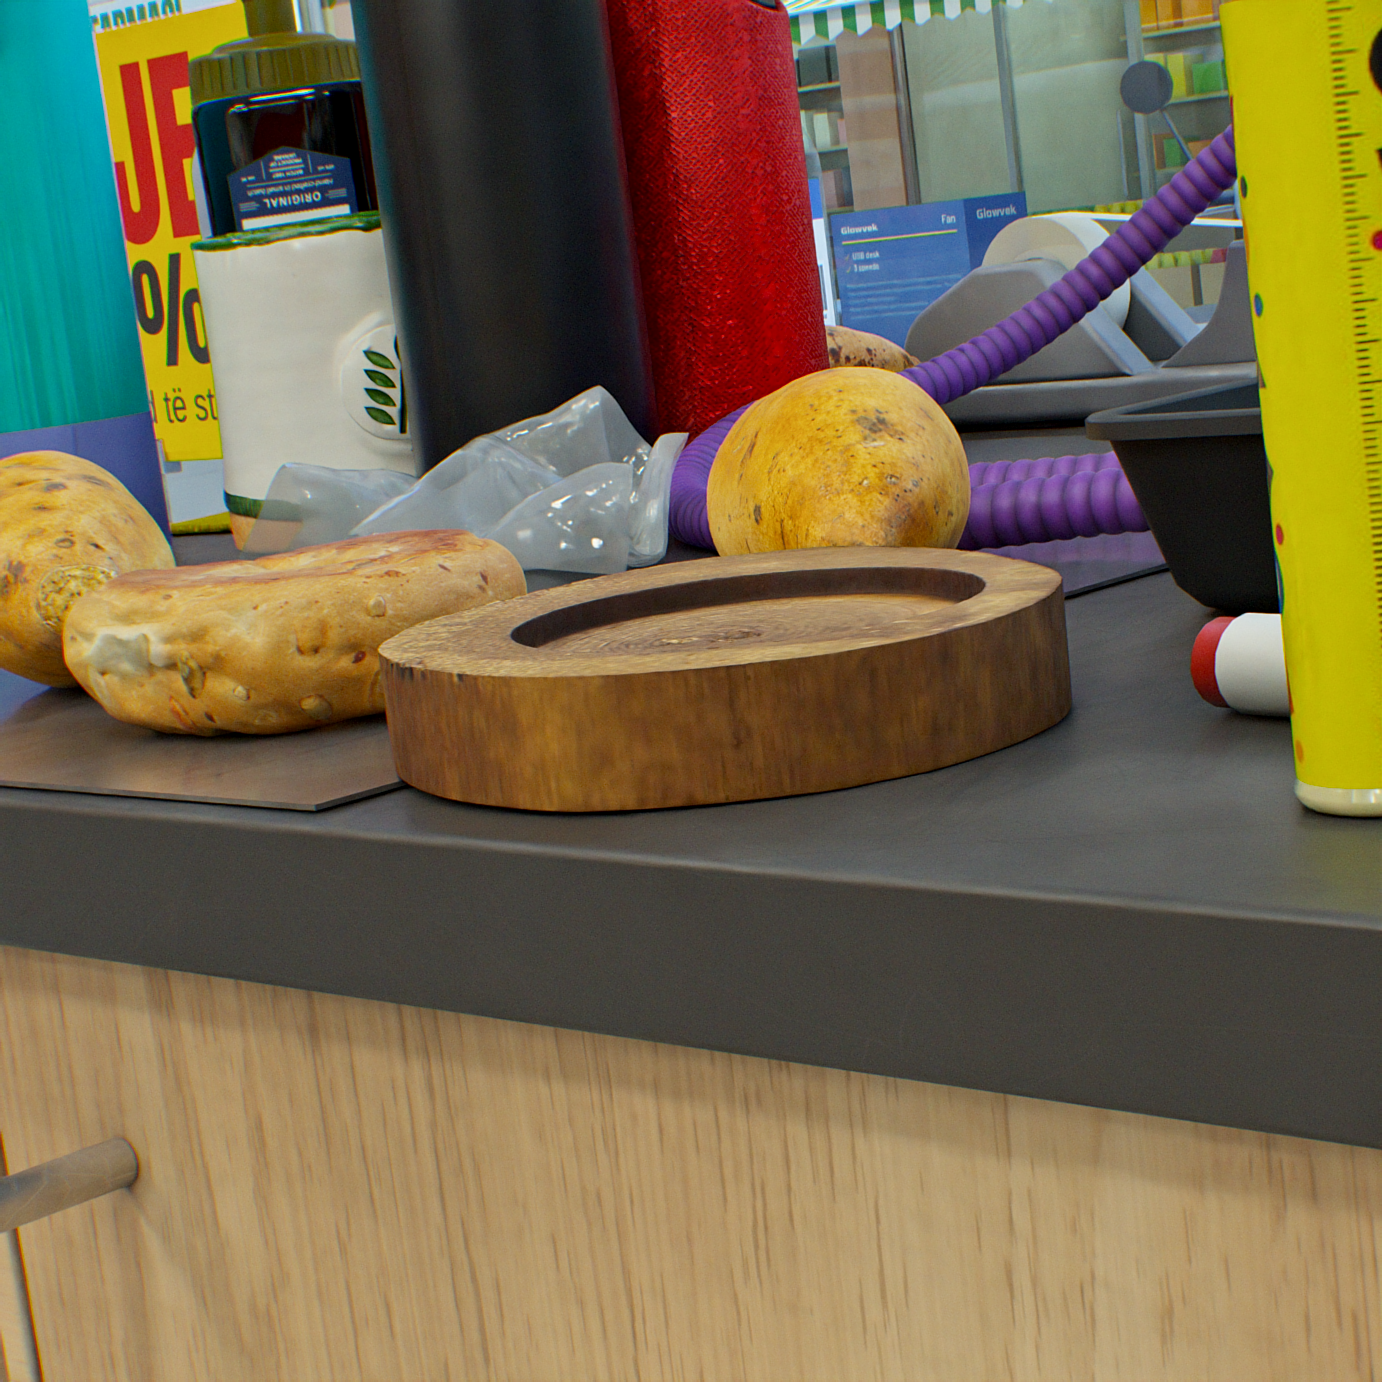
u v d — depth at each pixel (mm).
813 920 393
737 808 438
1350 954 336
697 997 412
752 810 435
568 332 846
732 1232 448
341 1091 509
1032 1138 402
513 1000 440
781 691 438
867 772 443
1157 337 1054
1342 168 365
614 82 863
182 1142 546
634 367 863
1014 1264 409
